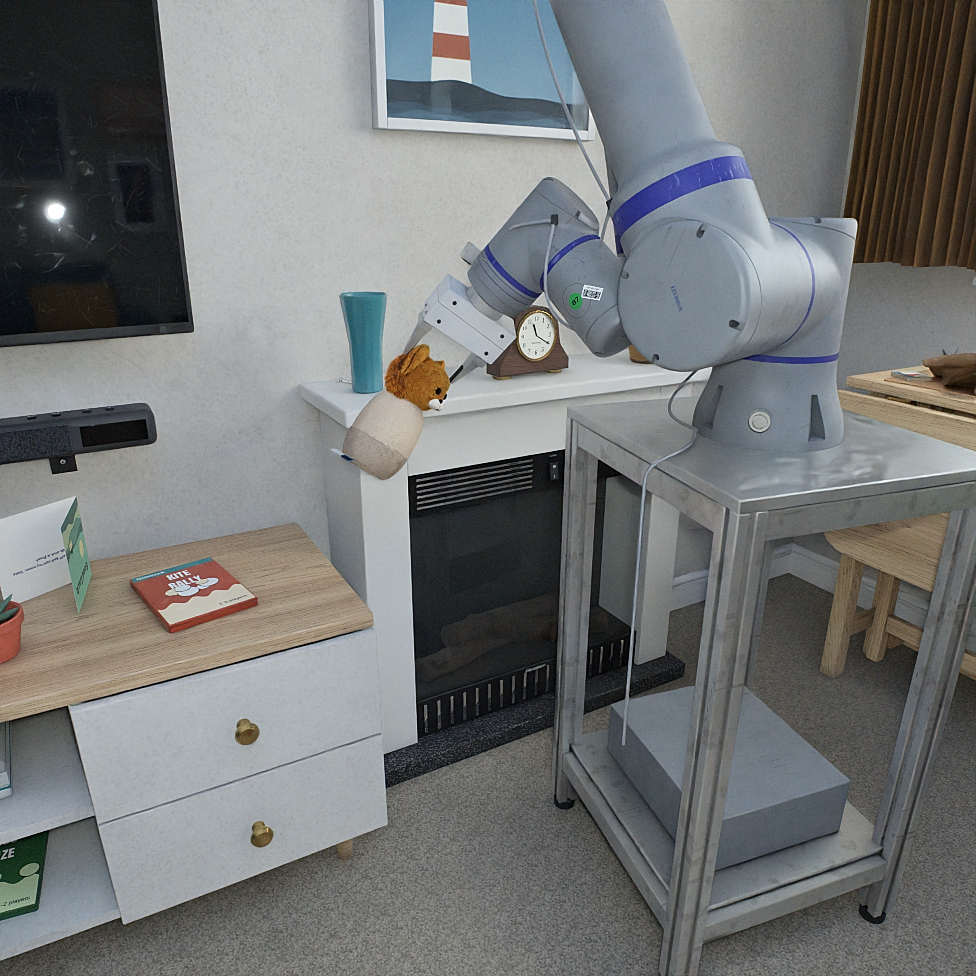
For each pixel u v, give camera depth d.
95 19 1.034
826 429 0.949
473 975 1.092
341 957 1.118
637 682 1.739
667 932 1.036
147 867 1.042
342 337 1.434
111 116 1.080
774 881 1.071
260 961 1.110
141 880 1.043
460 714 1.581
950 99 1.605
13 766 1.074
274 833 1.132
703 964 1.106
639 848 1.139
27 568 1.136
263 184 1.282
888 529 1.534
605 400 1.502
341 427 1.331
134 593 1.169
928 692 1.015
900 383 1.519
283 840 1.144
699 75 1.653
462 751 1.531
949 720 1.649
